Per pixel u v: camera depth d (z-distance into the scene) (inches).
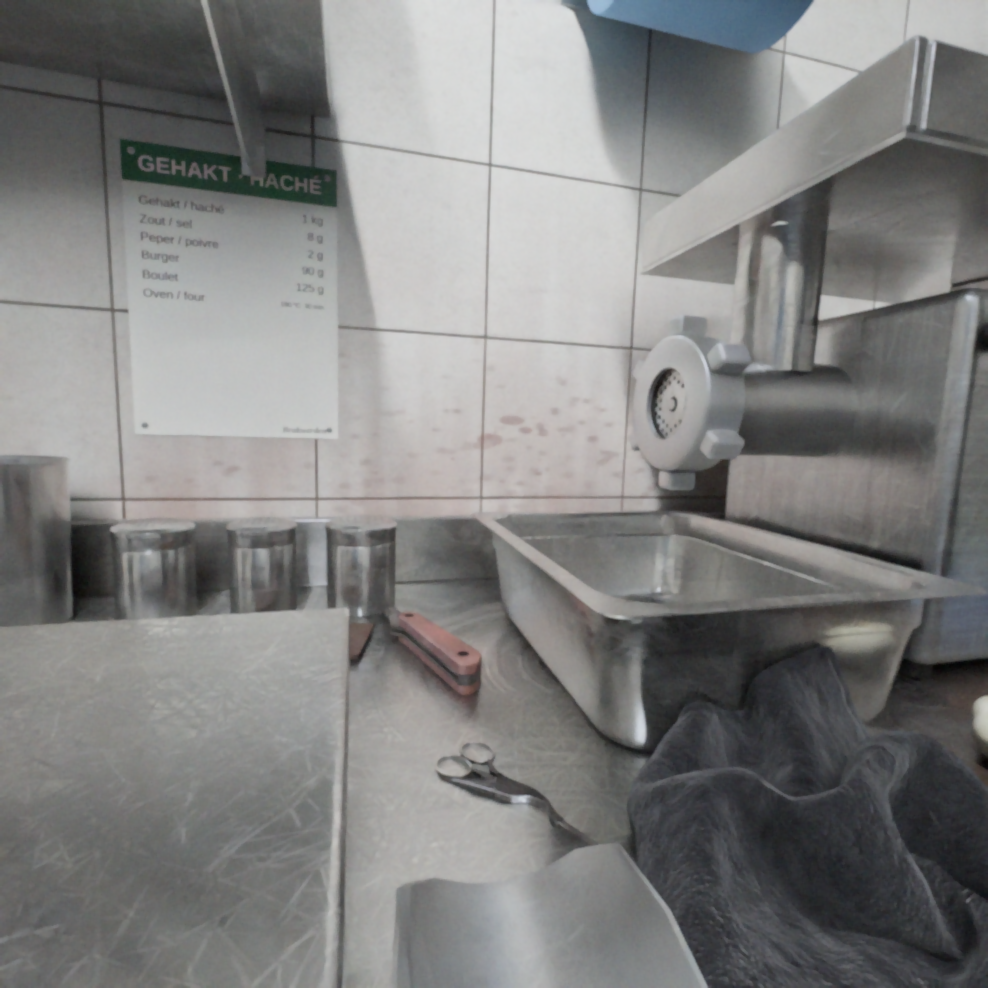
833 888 7.70
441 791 11.15
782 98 28.59
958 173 13.33
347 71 23.14
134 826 5.68
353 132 23.50
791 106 28.78
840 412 17.56
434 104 24.20
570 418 27.80
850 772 8.33
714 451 15.62
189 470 23.53
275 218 23.09
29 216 20.94
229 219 22.65
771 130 28.66
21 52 19.47
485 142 24.97
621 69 26.18
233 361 23.38
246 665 9.48
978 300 14.59
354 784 11.28
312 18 17.39
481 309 25.91
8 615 17.58
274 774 6.59
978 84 12.14
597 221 26.83
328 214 23.60
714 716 11.93
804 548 17.98
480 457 26.83
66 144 20.96
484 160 25.07
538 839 9.93
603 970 6.64
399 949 6.04
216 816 5.86
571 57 25.49
